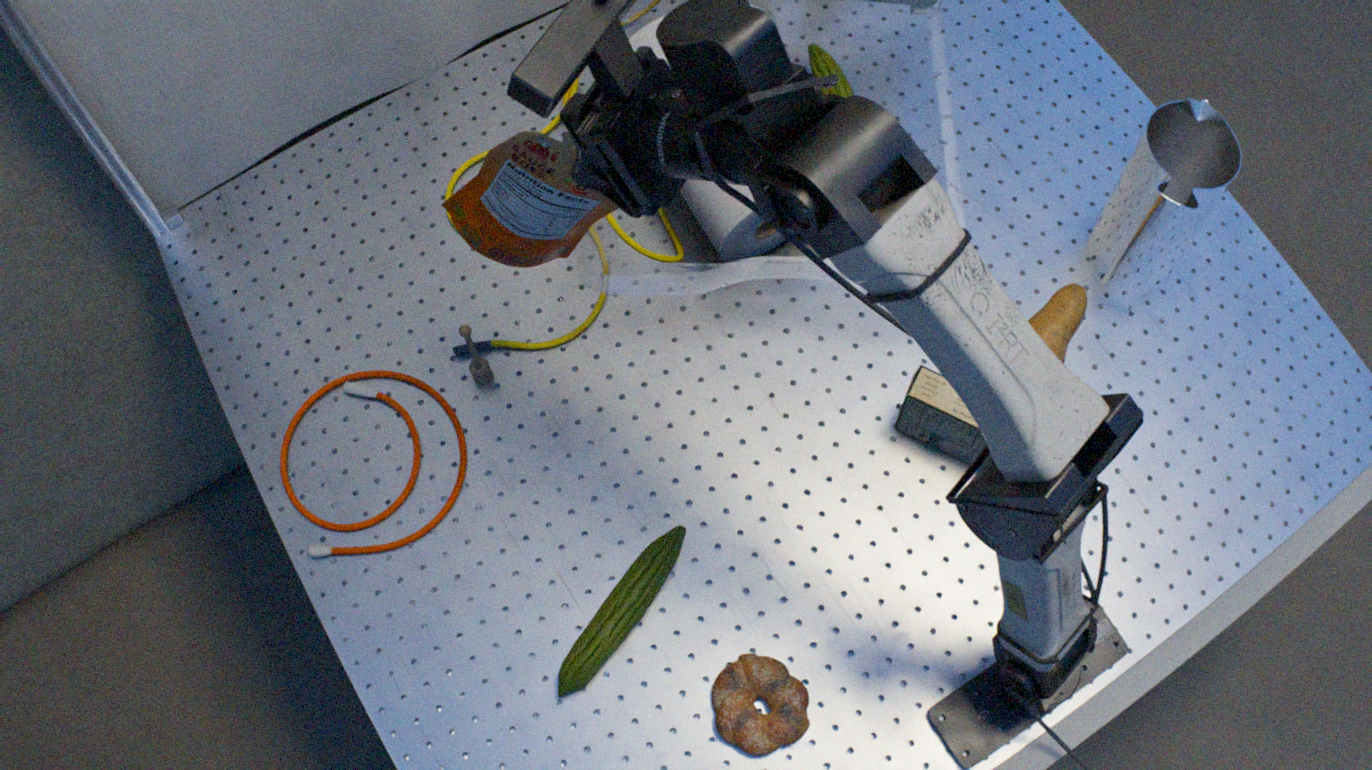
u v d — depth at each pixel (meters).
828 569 1.113
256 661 1.789
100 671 1.776
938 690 1.072
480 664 1.076
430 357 1.203
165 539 1.871
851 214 0.642
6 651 1.785
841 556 1.115
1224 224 1.260
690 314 1.219
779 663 1.053
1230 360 1.190
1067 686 0.986
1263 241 1.249
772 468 1.151
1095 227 1.223
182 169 1.238
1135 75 2.233
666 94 0.750
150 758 1.718
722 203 1.124
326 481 1.150
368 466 1.156
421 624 1.092
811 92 0.682
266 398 1.187
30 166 1.135
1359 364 1.185
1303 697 1.730
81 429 1.563
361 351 1.207
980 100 1.331
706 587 1.105
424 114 1.327
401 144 1.311
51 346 1.385
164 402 1.641
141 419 1.638
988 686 1.050
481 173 0.915
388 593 1.104
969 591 1.098
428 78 1.348
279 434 1.171
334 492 1.146
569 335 1.203
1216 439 1.154
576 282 1.236
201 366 1.628
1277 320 1.213
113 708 1.751
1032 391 0.670
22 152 1.112
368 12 1.217
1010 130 1.309
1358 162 2.154
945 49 1.356
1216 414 1.165
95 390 1.515
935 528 1.124
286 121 1.290
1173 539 1.112
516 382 1.191
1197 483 1.135
